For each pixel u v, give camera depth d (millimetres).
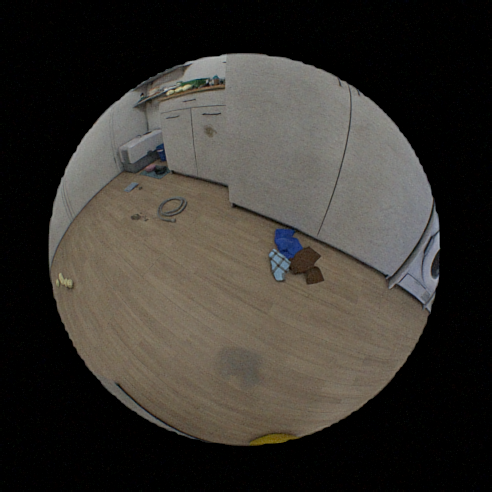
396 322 704
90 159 1162
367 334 707
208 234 1114
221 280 929
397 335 643
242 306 846
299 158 745
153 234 1118
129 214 1257
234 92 597
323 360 661
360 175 621
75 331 586
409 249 643
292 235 1110
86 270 919
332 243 989
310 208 916
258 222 1177
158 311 810
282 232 1105
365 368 578
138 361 626
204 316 811
